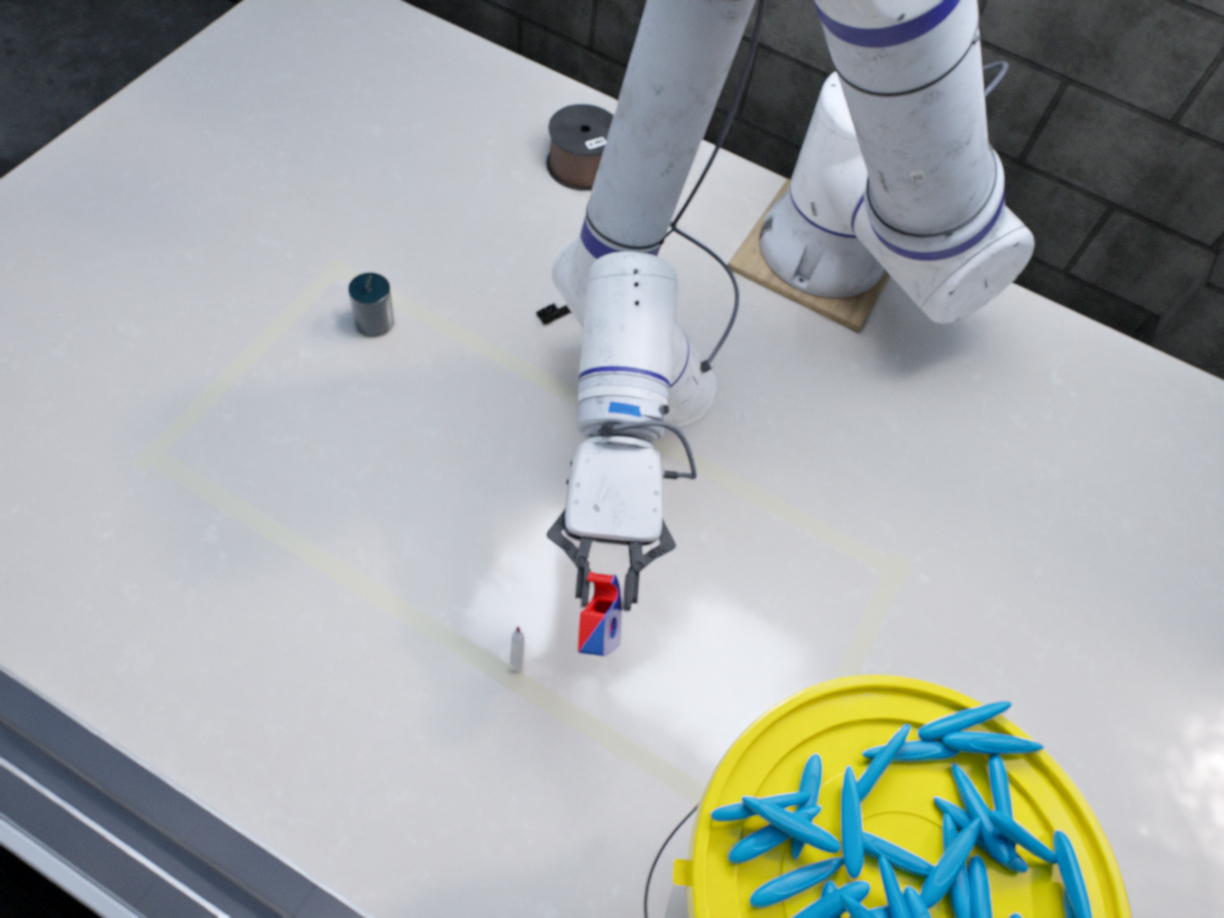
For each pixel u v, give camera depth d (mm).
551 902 1043
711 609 1231
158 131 1563
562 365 1402
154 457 1268
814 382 1428
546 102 1681
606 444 1046
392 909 1026
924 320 1508
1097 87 1860
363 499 1265
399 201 1534
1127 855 1123
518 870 1057
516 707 1146
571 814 1091
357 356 1378
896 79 882
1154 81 1800
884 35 825
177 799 358
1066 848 735
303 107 1621
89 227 1452
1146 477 1395
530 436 1337
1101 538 1337
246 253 1454
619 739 1138
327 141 1586
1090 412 1446
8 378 1309
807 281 1492
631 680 1175
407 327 1411
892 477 1356
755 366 1433
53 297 1382
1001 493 1359
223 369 1347
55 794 364
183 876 354
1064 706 1209
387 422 1327
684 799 1110
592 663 1182
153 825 354
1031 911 728
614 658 1187
